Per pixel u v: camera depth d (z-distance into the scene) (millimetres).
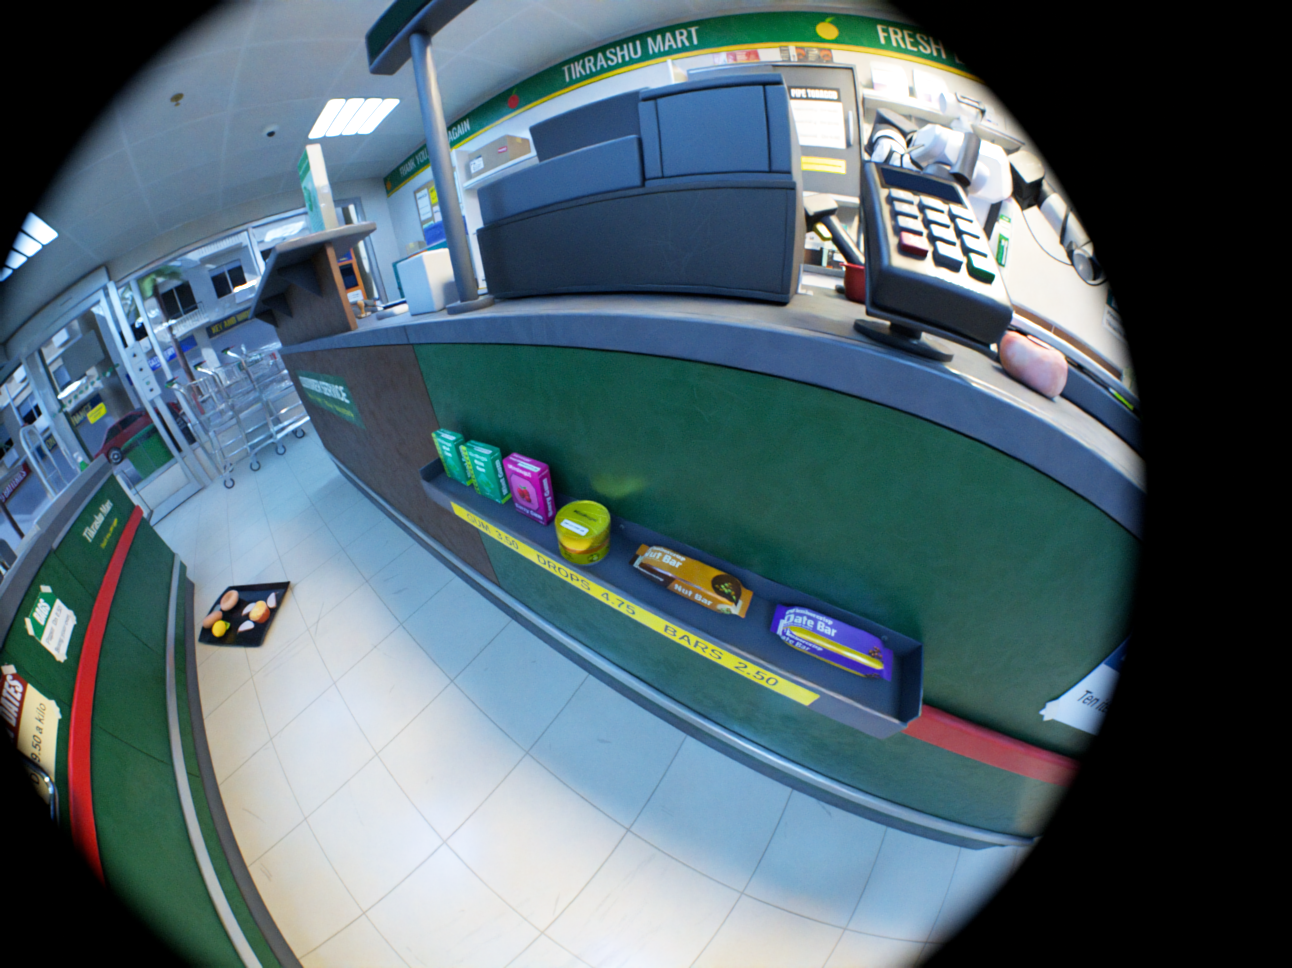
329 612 1066
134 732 337
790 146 149
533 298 401
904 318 109
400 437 705
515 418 391
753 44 558
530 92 1304
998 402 84
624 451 310
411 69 933
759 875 364
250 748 642
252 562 1337
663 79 933
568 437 350
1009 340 97
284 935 229
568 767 639
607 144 235
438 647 932
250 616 998
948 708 170
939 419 118
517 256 378
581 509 365
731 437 230
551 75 1163
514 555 642
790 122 136
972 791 143
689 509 296
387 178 2449
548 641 876
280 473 2105
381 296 3186
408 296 511
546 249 347
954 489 127
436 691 820
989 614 123
